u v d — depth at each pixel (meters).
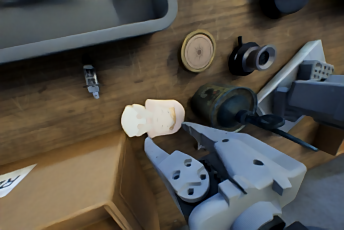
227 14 0.152
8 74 0.124
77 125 0.161
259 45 0.179
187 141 0.220
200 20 0.147
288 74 0.192
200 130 0.110
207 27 0.152
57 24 0.114
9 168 0.144
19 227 0.076
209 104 0.144
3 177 0.128
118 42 0.136
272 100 0.206
